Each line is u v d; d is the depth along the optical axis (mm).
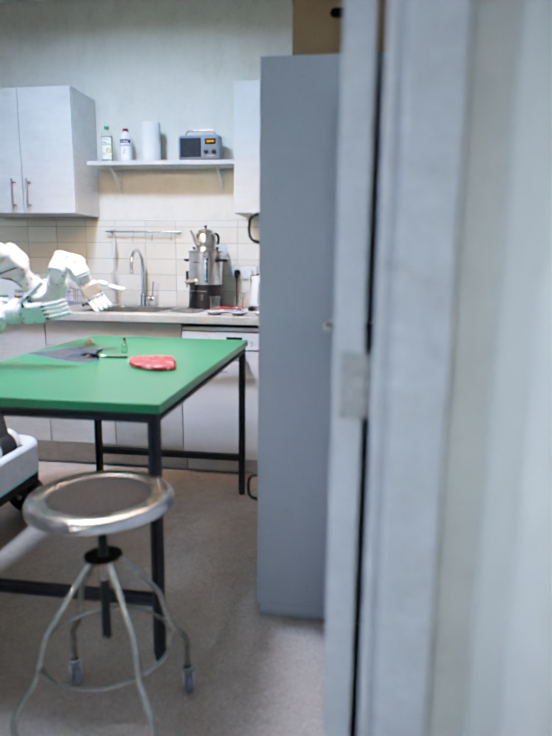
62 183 3442
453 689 695
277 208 1798
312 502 1951
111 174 3727
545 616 431
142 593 1794
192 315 3216
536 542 458
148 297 3745
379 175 1740
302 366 1875
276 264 1829
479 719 627
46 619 2011
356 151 739
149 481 1522
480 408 632
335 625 859
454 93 570
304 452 1924
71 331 3333
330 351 1853
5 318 2164
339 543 836
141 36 3553
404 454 640
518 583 502
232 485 3220
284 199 1790
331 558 841
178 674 1752
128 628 1388
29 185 3472
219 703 1640
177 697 1661
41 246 3870
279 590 2025
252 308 3482
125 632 1946
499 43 568
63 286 2725
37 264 3896
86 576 1561
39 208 3488
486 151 586
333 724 889
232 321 3153
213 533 2655
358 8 710
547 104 470
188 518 2805
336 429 807
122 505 1378
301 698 1662
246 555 2461
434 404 626
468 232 602
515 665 502
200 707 1625
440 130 577
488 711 589
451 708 699
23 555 2440
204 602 2121
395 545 660
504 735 528
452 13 558
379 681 692
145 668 1777
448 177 584
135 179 3711
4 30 3660
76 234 3822
